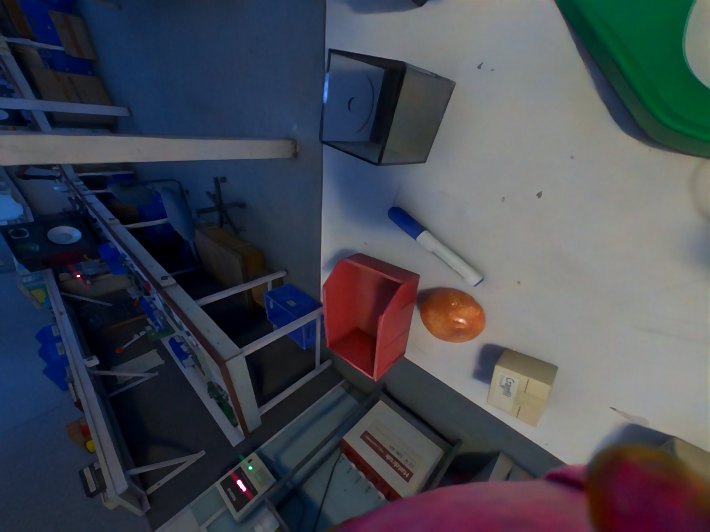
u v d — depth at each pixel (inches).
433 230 11.70
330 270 18.14
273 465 64.99
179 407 75.61
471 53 8.32
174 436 68.99
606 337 8.98
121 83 119.02
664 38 5.67
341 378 89.07
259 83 58.87
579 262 8.64
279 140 55.82
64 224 102.01
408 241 12.83
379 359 13.55
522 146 8.41
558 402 11.05
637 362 8.69
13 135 31.75
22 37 125.36
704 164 6.26
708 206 6.47
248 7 52.18
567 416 11.04
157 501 57.57
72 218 104.30
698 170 6.35
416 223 11.65
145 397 77.21
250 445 68.82
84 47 122.64
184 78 79.94
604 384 9.61
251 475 59.92
